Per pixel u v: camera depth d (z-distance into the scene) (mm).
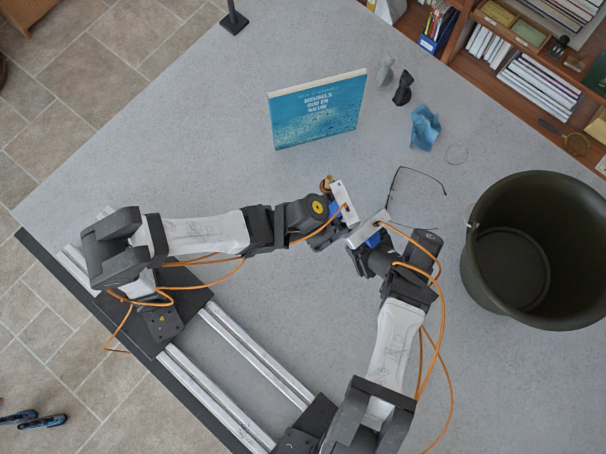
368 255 976
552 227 1181
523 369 1175
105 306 1169
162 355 1145
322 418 1102
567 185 1060
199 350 1187
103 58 2409
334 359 1182
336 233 1011
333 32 1427
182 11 2482
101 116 2325
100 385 2000
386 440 694
